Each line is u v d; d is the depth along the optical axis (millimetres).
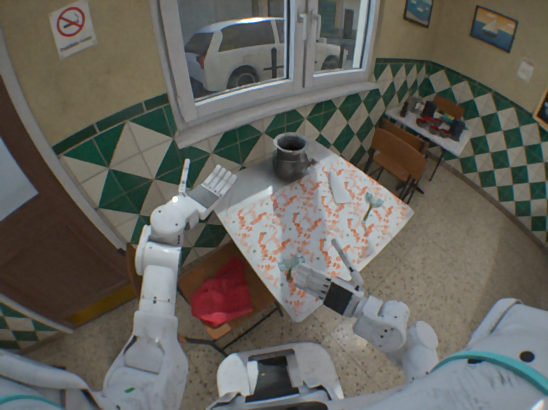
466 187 2017
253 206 870
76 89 452
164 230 414
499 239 1479
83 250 777
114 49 465
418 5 1110
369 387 861
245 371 702
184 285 903
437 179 2105
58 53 341
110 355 898
